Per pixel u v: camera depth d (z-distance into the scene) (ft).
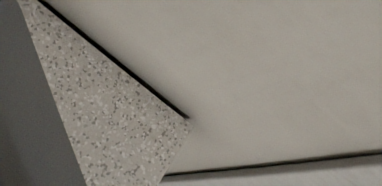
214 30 1.148
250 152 1.546
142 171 1.430
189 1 1.111
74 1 1.373
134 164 1.425
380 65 0.961
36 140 0.297
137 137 1.449
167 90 1.503
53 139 0.320
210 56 1.240
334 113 1.161
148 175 1.435
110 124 1.423
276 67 1.137
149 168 1.441
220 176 1.744
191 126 1.531
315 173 1.350
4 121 0.265
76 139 1.371
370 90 1.033
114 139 1.418
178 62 1.342
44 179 0.298
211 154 1.712
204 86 1.371
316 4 0.924
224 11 1.076
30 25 1.392
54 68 1.392
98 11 1.348
